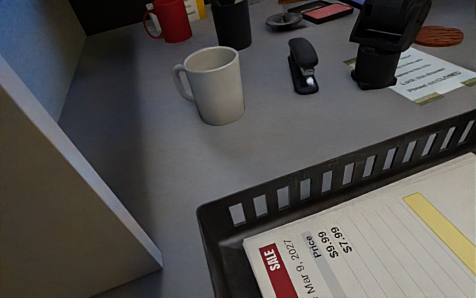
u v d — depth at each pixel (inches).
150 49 27.56
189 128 16.39
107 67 25.81
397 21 13.75
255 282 9.08
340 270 8.65
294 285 8.53
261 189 9.20
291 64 19.72
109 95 21.37
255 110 16.69
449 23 21.29
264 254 9.42
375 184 11.14
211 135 15.55
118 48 29.38
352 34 15.73
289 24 24.32
